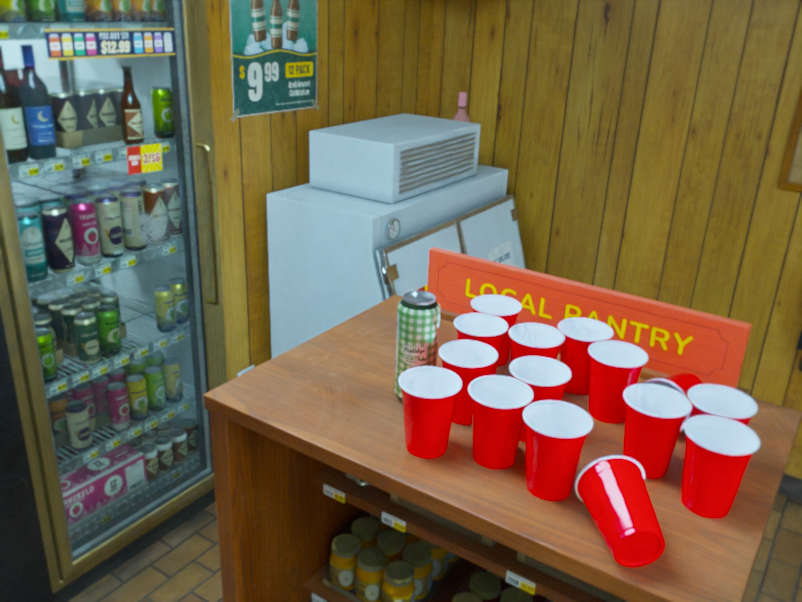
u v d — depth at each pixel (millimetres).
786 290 2758
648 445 1095
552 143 3097
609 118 2934
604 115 2941
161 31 2091
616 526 931
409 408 1122
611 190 3016
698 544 990
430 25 3227
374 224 2334
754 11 2548
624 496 956
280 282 2635
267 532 1500
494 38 3102
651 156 2887
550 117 3069
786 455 1195
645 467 1113
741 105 2657
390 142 2442
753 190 2719
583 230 3136
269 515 1491
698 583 924
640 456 1109
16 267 1889
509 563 1369
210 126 2320
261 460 1425
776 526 2811
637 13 2760
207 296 2476
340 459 1154
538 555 989
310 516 1621
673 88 2768
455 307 1632
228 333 2637
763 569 2593
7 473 2008
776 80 2573
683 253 2930
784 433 1257
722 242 2834
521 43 3043
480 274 1570
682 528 1019
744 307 2861
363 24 2844
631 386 1140
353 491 1549
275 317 2705
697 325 1343
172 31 2122
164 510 2555
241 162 2486
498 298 1470
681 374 1291
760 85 2605
